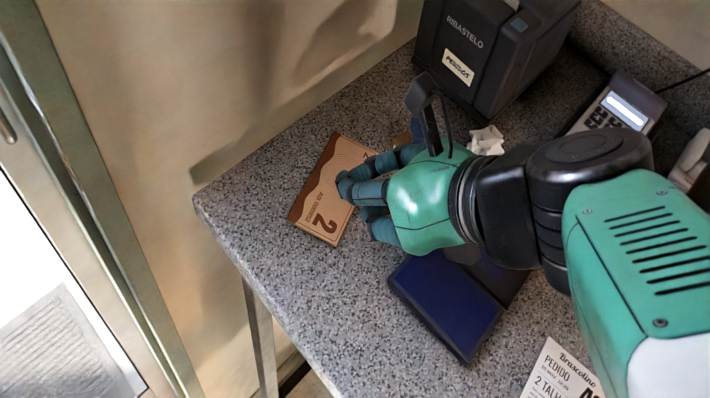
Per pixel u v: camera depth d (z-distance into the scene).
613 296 0.169
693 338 0.139
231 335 0.913
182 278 0.677
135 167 0.496
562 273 0.283
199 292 0.734
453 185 0.354
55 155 0.461
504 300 0.501
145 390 1.056
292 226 0.522
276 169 0.558
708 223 0.184
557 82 0.712
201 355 0.860
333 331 0.467
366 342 0.466
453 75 0.633
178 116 0.503
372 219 0.452
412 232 0.377
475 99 0.624
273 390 1.005
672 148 0.672
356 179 0.476
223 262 0.740
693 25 0.703
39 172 0.559
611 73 0.733
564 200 0.265
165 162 0.526
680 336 0.141
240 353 0.997
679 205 0.202
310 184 0.548
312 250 0.510
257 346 0.824
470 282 0.503
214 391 1.002
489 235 0.327
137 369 0.981
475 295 0.495
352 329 0.471
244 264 0.491
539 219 0.288
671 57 0.663
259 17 0.514
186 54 0.467
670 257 0.174
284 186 0.548
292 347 1.249
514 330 0.494
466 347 0.465
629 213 0.210
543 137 0.648
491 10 0.559
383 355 0.462
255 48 0.536
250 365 1.082
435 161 0.378
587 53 0.746
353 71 0.724
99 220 0.493
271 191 0.542
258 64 0.554
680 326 0.143
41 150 0.448
